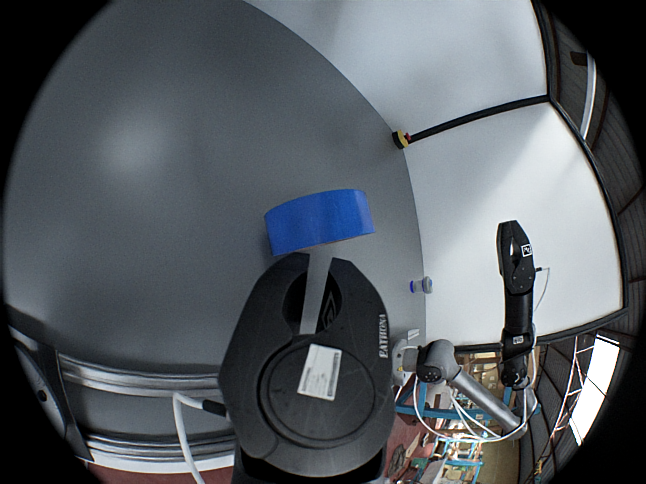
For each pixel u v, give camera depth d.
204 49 0.208
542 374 3.234
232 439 0.151
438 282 0.743
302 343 0.073
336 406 0.052
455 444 3.403
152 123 0.159
